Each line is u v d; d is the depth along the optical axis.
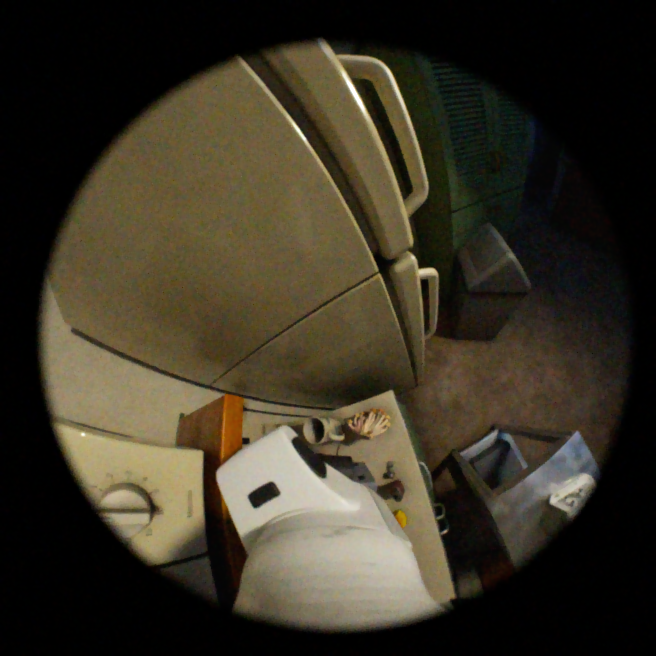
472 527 0.333
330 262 0.169
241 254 0.133
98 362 0.112
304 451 0.075
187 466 0.076
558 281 0.575
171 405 0.253
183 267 0.116
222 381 0.344
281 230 0.126
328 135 0.065
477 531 0.298
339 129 0.060
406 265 0.192
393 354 0.421
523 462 0.342
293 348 0.291
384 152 0.080
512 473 0.320
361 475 0.108
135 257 0.078
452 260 0.809
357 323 0.272
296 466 0.061
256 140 0.055
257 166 0.073
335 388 0.555
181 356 0.228
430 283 0.275
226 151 0.054
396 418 0.348
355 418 0.366
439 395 0.949
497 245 0.410
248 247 0.130
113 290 0.083
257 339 0.247
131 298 0.106
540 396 0.492
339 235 0.144
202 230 0.098
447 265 0.898
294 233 0.132
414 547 0.138
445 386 0.954
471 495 0.472
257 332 0.233
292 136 0.060
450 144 0.268
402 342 0.374
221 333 0.213
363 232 0.155
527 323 0.719
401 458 0.288
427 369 1.092
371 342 0.337
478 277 0.526
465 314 0.760
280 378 0.390
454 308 0.993
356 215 0.138
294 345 0.284
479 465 0.450
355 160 0.084
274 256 0.146
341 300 0.221
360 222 0.145
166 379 0.270
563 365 0.432
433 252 0.977
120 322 0.117
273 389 0.447
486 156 0.268
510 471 0.333
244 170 0.072
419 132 0.298
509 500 0.139
